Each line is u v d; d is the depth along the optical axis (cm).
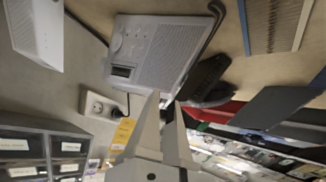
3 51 20.0
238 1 11.7
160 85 19.4
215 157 284.9
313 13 11.0
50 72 25.1
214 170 293.7
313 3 10.3
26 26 13.3
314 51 14.3
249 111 26.2
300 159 165.2
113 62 20.7
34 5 12.3
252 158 238.1
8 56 20.7
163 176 7.0
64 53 24.0
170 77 18.3
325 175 168.0
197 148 307.3
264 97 24.2
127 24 17.4
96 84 31.6
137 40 17.9
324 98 22.0
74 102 32.1
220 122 67.7
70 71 26.7
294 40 13.6
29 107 27.7
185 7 13.9
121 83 22.1
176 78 18.0
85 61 26.8
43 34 14.2
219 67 20.0
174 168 7.5
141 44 17.8
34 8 12.4
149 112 9.3
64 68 25.8
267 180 234.3
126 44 18.7
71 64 25.9
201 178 8.8
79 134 25.5
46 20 13.8
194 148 293.3
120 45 19.0
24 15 12.8
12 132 19.1
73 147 27.4
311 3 10.3
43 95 27.4
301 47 14.3
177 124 10.7
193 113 67.3
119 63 20.3
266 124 24.6
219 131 266.3
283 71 18.7
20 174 25.2
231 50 17.8
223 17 13.3
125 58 19.7
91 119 38.9
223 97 27.8
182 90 25.6
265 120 24.6
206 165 303.3
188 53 16.1
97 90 32.9
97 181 74.7
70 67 26.2
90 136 27.6
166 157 11.1
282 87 22.4
